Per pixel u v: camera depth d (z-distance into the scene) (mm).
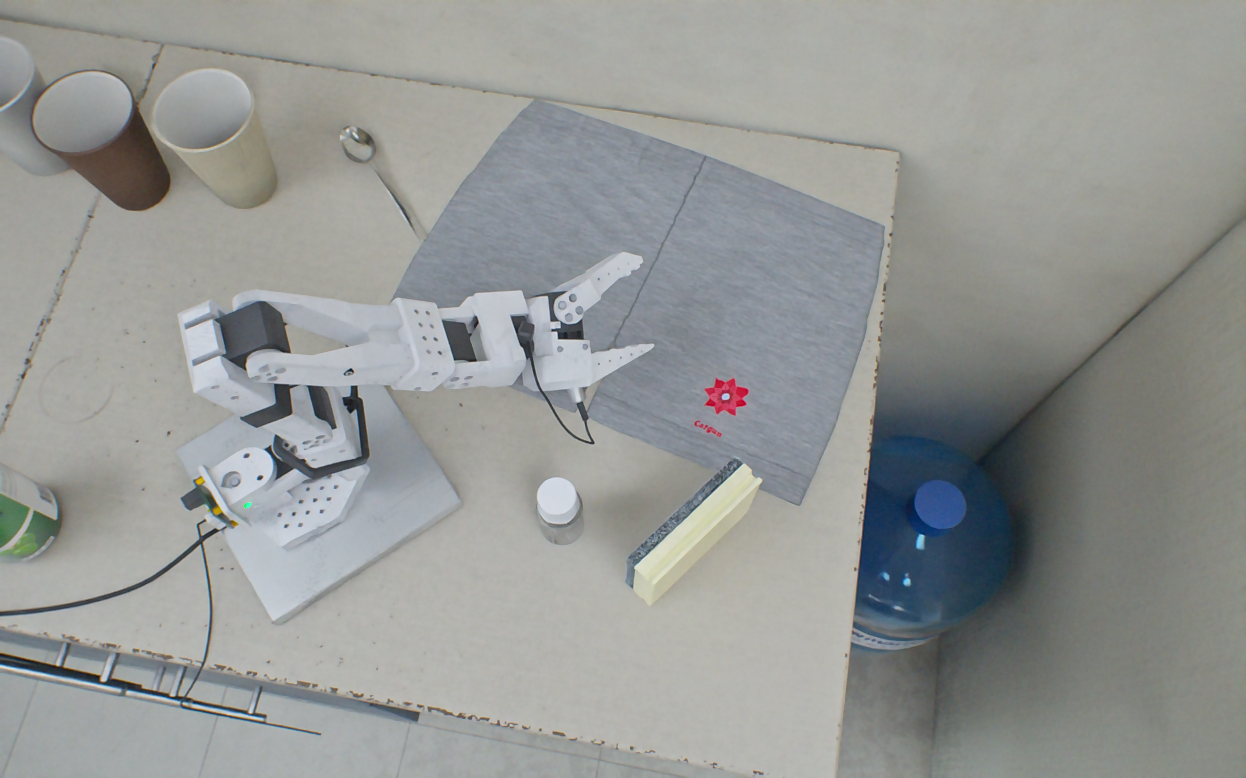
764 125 948
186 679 1655
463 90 966
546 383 707
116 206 926
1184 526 942
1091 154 900
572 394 734
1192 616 902
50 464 840
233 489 737
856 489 823
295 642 786
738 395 848
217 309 592
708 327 870
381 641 785
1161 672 938
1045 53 800
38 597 801
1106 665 1051
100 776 1604
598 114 954
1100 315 1150
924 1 774
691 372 856
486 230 906
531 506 821
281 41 966
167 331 881
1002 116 876
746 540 809
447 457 837
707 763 751
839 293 880
